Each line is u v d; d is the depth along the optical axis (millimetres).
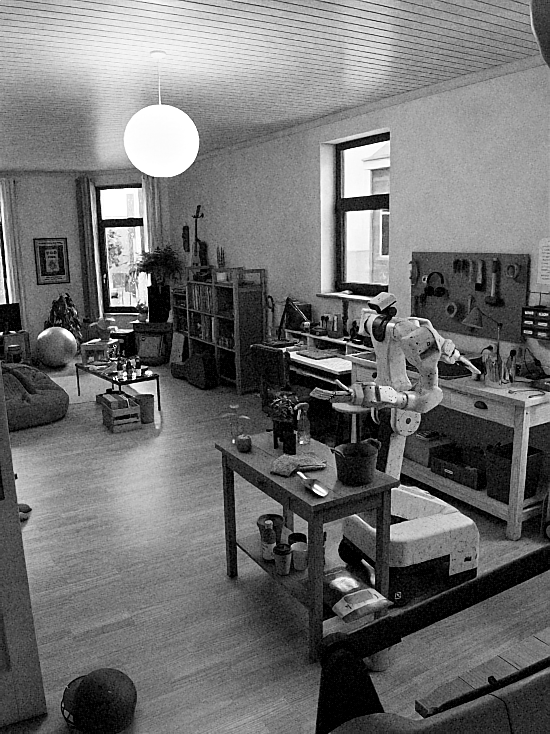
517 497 3493
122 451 5262
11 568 2143
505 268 4026
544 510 3570
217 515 4006
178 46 3404
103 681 2206
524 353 4078
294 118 5656
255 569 3337
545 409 3514
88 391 7366
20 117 5177
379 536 2665
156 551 3554
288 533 3324
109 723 2160
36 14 2812
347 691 361
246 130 6243
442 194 4534
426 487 4357
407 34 3284
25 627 2202
